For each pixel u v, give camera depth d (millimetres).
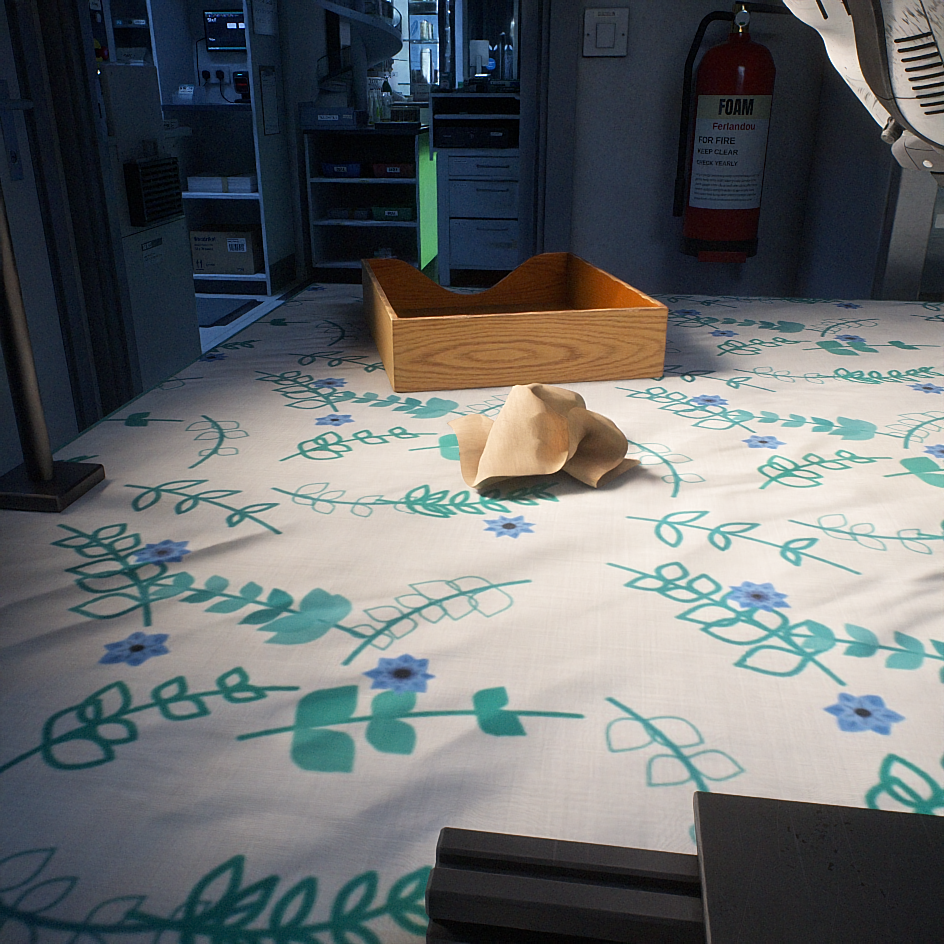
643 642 481
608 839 357
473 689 444
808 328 1089
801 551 574
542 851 311
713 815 318
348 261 5435
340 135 5650
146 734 414
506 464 645
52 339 2088
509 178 5027
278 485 668
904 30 341
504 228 5133
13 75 1904
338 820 366
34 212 1998
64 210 2087
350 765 395
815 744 408
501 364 872
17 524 609
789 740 410
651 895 294
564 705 433
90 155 2101
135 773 391
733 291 2012
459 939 302
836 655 471
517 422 663
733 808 321
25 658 468
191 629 493
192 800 376
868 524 609
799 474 686
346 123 4977
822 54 1818
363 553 572
